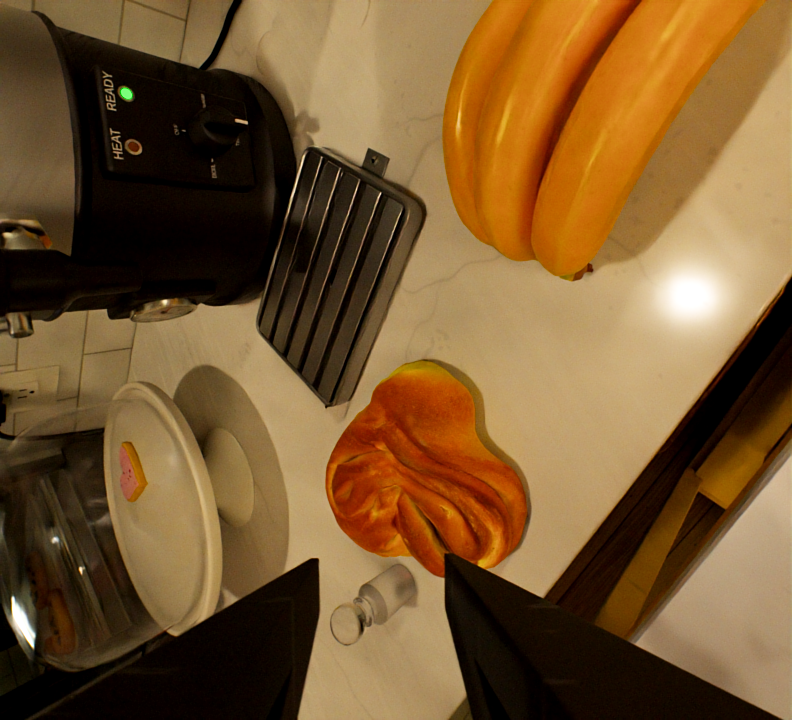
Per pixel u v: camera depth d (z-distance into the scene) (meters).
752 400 0.835
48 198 0.286
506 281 0.299
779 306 0.916
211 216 0.370
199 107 0.351
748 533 0.198
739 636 0.203
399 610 0.384
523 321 0.294
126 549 0.550
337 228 0.369
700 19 0.156
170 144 0.330
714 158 0.222
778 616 0.193
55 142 0.284
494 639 0.061
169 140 0.330
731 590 0.203
